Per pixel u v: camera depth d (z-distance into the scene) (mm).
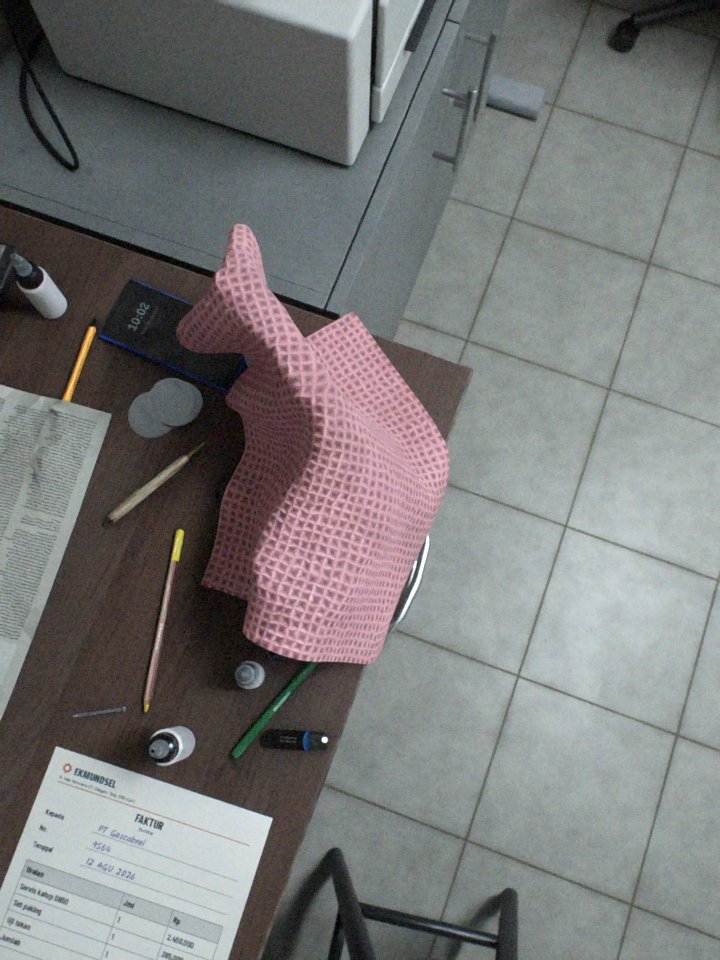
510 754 1456
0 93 967
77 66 943
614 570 1539
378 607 760
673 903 1399
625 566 1541
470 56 1195
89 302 859
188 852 728
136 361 843
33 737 751
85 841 730
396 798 1436
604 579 1534
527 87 1753
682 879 1408
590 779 1447
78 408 820
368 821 1427
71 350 845
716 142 1769
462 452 1593
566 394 1624
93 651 771
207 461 817
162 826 733
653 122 1780
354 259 920
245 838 731
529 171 1748
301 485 666
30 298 809
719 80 1808
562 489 1576
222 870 725
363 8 761
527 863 1412
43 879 722
